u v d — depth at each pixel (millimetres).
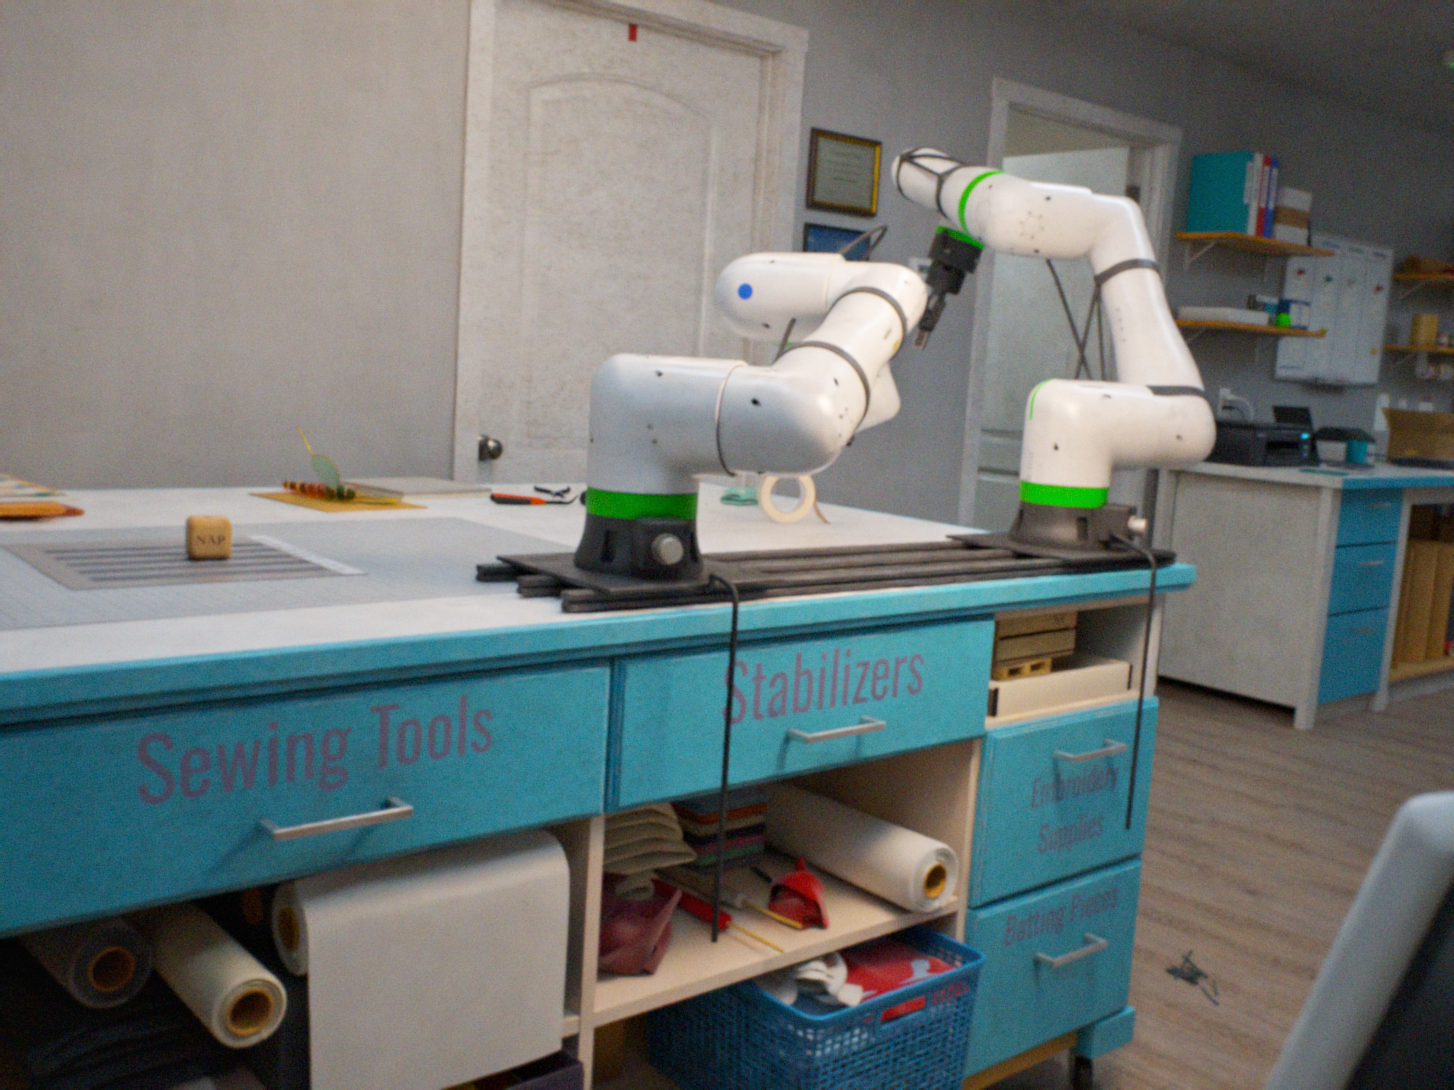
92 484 2848
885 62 4128
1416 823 239
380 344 3214
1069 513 2107
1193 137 5208
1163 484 5298
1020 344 5591
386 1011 1400
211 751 1237
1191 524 5292
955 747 2004
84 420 2821
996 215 2294
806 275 1904
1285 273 5740
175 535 1870
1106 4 4575
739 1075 1849
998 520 5709
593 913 1572
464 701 1399
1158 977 2800
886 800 2112
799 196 3982
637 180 3709
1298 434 5217
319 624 1375
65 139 2726
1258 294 5658
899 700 1830
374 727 1338
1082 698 2162
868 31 4066
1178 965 2864
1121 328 2267
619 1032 1960
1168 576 2182
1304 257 5824
